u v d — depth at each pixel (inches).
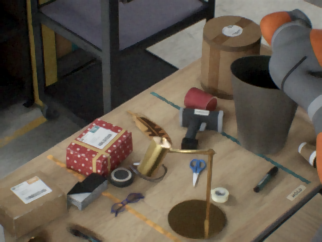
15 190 117.40
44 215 116.65
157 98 139.46
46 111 187.40
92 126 128.10
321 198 120.90
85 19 171.38
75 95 184.24
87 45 164.72
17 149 182.65
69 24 169.92
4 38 179.81
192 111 132.15
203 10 174.00
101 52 162.41
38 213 115.74
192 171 126.28
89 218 118.67
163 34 168.56
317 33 111.67
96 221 118.25
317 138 105.54
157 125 134.06
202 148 130.23
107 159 123.32
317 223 117.17
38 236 114.53
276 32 120.14
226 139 131.91
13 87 191.76
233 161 128.09
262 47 146.42
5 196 116.48
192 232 116.40
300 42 111.00
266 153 129.14
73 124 189.28
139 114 136.00
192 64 146.82
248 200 121.83
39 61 179.63
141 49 166.06
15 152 181.91
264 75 129.69
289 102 123.54
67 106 181.32
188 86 142.05
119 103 168.65
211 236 115.93
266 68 129.04
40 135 186.26
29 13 181.42
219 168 126.86
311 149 126.84
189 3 176.53
